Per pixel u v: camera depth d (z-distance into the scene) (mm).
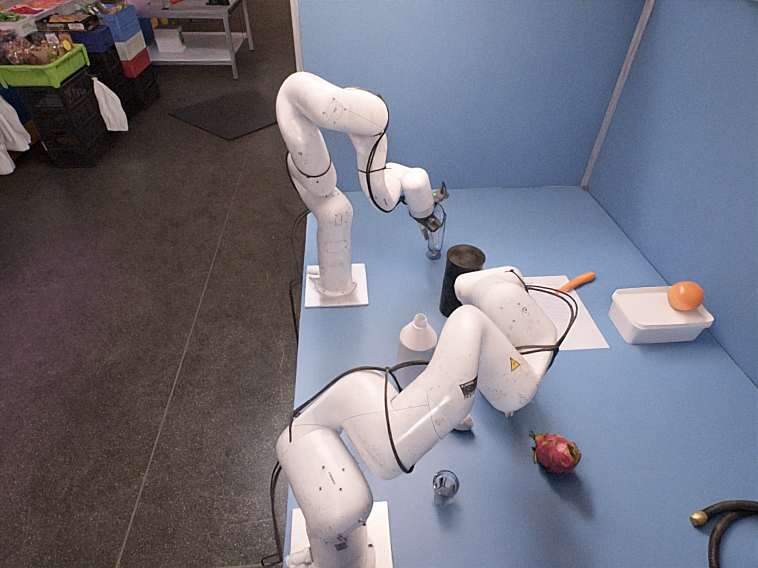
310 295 1310
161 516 1660
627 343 1210
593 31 1472
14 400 2017
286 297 2564
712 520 869
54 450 1844
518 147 1725
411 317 1266
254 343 2300
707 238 1244
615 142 1642
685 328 1164
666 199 1395
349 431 625
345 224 1164
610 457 962
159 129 4285
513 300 719
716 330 1226
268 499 1715
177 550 1577
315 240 1533
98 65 4039
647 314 1198
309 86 910
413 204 1230
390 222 1627
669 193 1381
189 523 1644
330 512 566
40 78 3214
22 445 1857
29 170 3622
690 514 877
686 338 1210
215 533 1621
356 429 611
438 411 586
